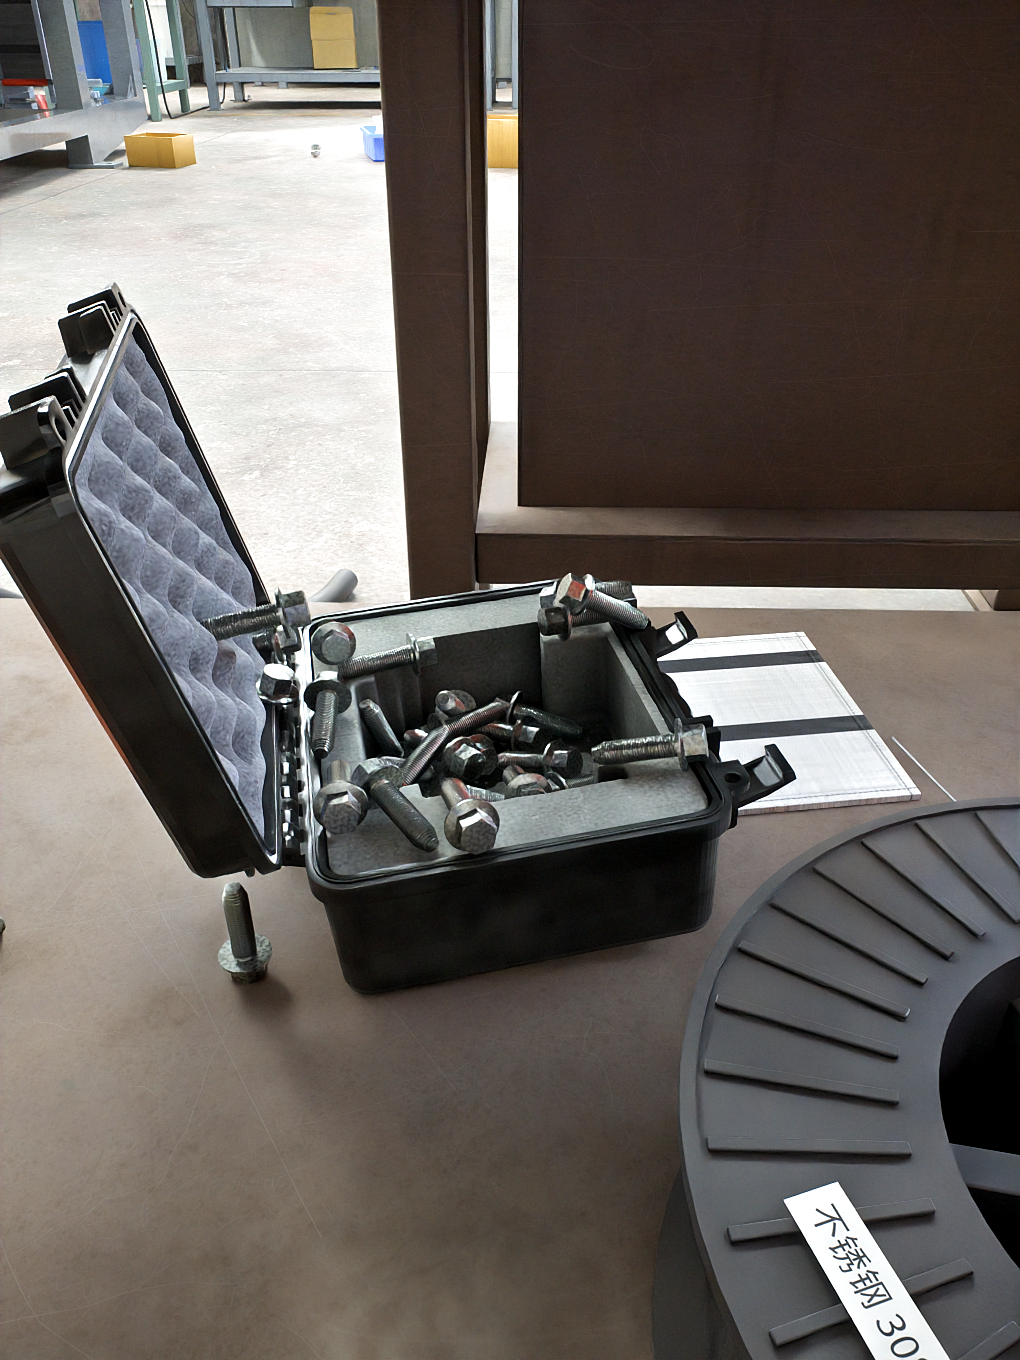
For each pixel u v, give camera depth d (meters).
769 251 0.736
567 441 0.811
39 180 3.639
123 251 2.608
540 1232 0.345
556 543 0.800
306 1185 0.359
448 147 0.653
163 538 0.411
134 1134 0.375
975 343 0.764
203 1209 0.352
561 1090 0.390
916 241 0.729
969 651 0.652
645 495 0.832
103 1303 0.327
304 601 0.423
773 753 0.454
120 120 4.126
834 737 0.570
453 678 0.550
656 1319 0.316
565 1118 0.381
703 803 0.416
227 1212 0.351
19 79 3.878
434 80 0.635
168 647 0.372
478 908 0.407
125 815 0.522
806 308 0.755
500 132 3.825
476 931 0.413
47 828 0.514
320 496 1.320
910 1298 0.225
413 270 0.692
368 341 1.917
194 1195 0.356
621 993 0.428
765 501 0.831
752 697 0.603
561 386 0.789
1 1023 0.416
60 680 0.626
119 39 4.187
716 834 0.407
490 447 0.950
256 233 2.806
